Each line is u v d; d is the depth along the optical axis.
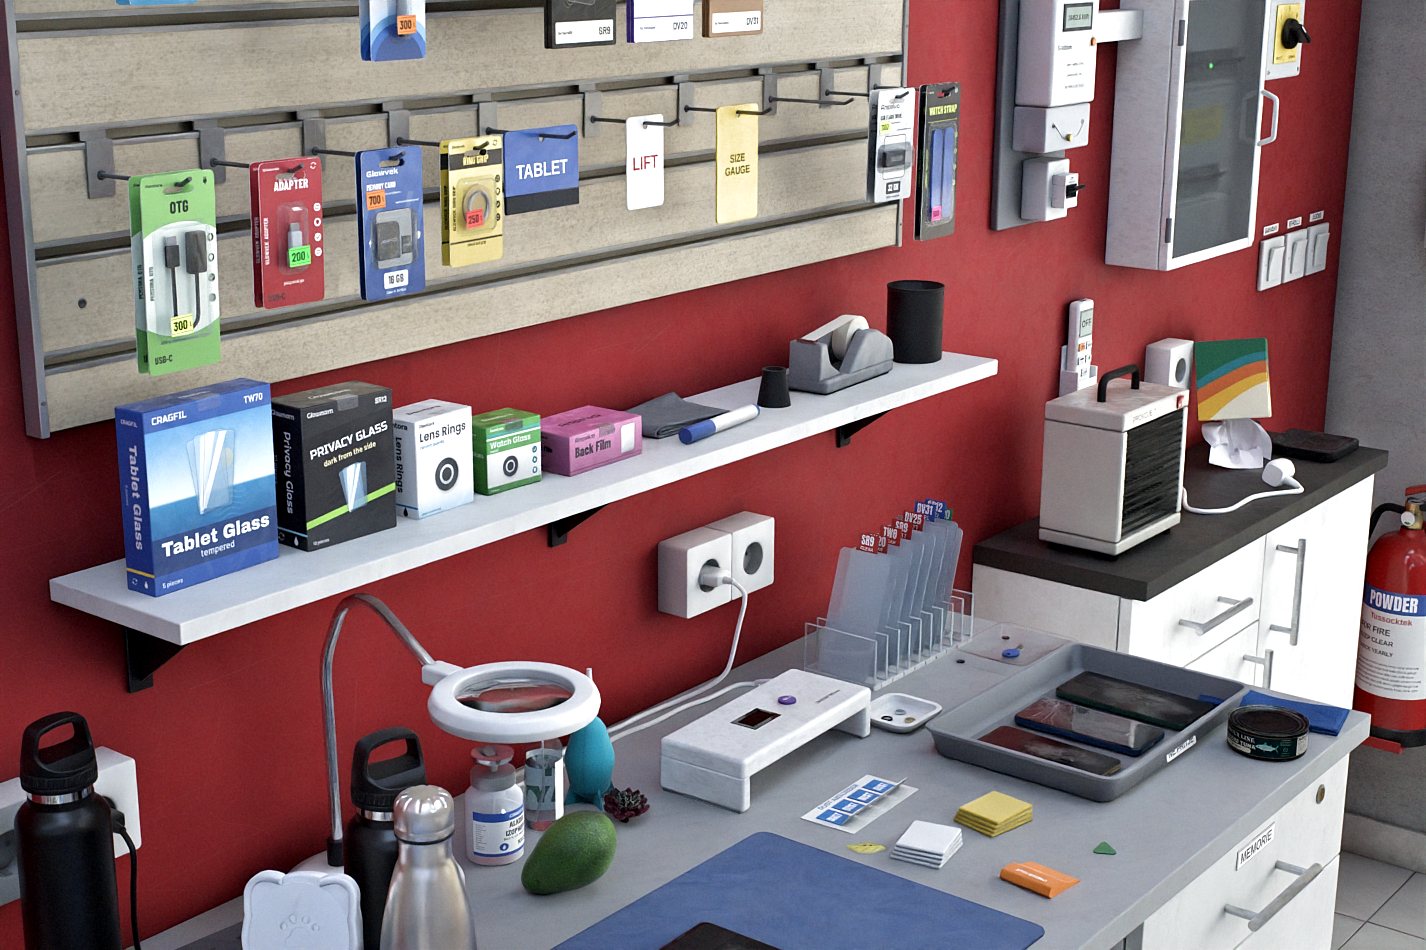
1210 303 3.324
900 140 2.301
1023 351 2.854
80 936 1.563
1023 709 2.260
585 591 2.179
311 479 1.694
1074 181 2.736
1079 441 2.737
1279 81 3.392
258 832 1.865
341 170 1.784
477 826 1.906
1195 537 2.865
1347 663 3.409
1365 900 3.769
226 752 1.819
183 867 1.802
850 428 2.512
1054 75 2.653
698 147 2.172
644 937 1.777
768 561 2.369
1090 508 2.747
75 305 1.592
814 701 2.164
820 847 1.956
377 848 1.510
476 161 1.775
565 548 2.141
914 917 1.814
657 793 2.075
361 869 1.518
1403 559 3.615
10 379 1.580
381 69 1.801
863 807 2.017
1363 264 3.714
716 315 2.279
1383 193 3.664
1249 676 3.069
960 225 2.662
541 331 2.054
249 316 1.730
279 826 1.885
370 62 1.789
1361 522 3.346
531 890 1.850
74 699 1.679
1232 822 2.013
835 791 2.081
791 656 2.458
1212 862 1.980
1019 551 2.800
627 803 1.993
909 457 2.660
